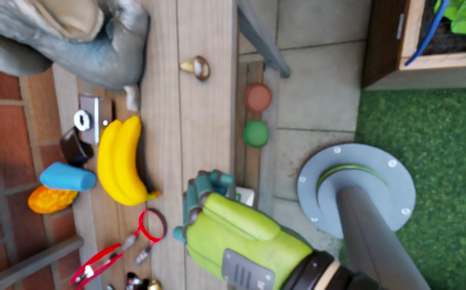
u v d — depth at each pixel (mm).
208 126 338
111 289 551
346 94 962
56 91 520
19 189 485
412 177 905
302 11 984
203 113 338
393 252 454
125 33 310
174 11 330
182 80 346
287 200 1175
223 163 337
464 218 852
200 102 337
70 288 612
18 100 470
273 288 126
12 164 470
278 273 123
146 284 467
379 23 725
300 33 1003
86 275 432
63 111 521
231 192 353
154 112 386
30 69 283
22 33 242
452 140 828
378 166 911
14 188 477
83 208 558
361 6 883
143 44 347
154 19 350
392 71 545
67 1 247
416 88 823
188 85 342
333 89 981
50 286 563
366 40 895
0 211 459
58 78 507
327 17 944
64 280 595
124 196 353
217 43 307
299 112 1067
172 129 373
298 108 1065
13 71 269
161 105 375
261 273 126
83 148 473
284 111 1099
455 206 858
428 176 880
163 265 449
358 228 575
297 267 118
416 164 891
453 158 836
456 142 824
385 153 892
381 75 640
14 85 461
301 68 1028
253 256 129
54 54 275
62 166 481
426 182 886
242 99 955
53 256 518
